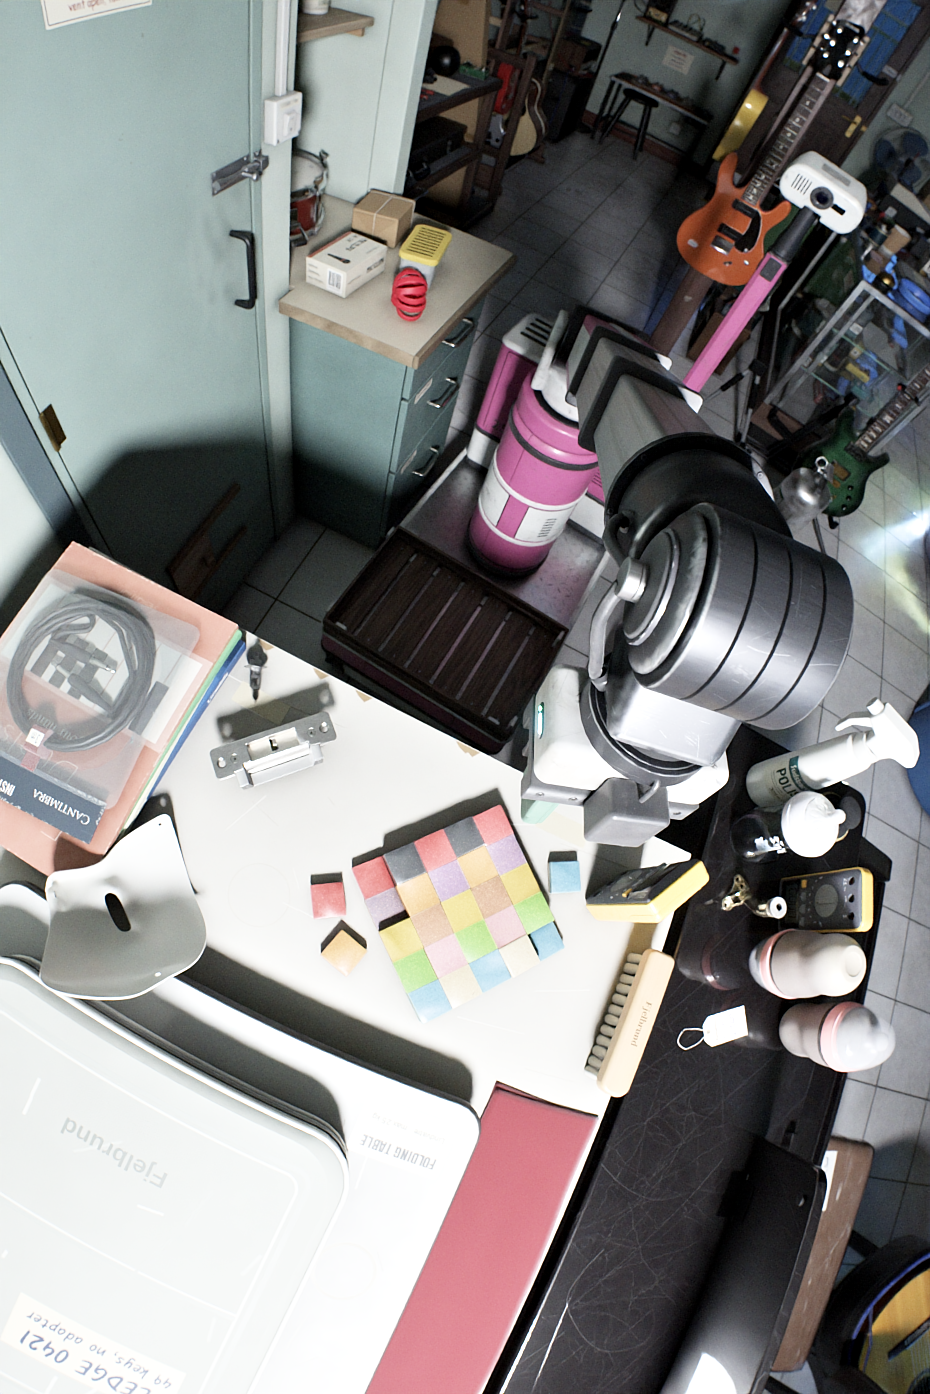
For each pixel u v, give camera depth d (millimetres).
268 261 909
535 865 603
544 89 2784
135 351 737
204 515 1210
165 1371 281
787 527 236
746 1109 570
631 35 3017
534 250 2648
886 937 1763
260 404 1187
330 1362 345
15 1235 291
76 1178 325
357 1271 385
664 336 2271
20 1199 304
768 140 1447
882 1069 1584
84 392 684
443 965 527
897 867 1875
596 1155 528
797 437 2282
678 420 342
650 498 245
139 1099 363
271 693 595
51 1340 265
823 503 1850
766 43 2741
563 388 1010
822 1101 739
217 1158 363
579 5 2868
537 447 1113
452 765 618
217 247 763
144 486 944
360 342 1034
